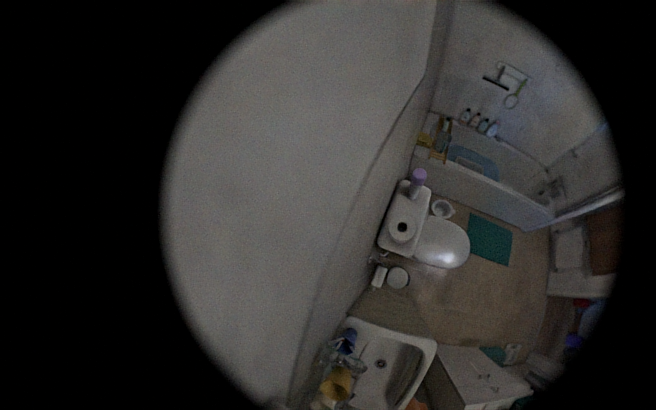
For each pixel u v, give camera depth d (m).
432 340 0.457
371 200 0.365
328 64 0.076
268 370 0.083
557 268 1.106
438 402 0.448
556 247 1.214
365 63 0.115
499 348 0.967
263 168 0.070
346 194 0.217
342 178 0.187
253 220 0.073
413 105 0.452
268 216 0.086
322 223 0.172
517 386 0.343
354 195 0.251
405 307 0.871
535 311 1.111
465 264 1.349
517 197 1.005
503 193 1.051
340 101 0.116
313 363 0.230
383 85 0.183
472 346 1.046
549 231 1.465
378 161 0.307
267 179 0.076
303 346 0.173
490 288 1.257
